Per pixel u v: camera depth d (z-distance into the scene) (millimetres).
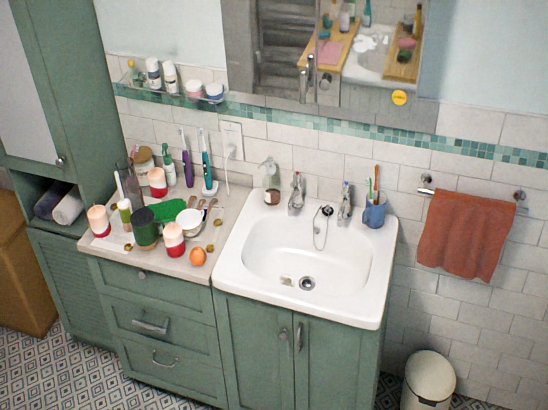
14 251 2405
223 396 2229
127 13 1892
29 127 1893
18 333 2749
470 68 1587
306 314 1756
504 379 2247
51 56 1740
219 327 1965
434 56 1604
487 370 2252
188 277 1826
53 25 1728
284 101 1862
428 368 2157
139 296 2032
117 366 2584
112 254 1904
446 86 1642
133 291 2042
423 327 2240
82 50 1885
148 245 1877
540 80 1538
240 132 1986
